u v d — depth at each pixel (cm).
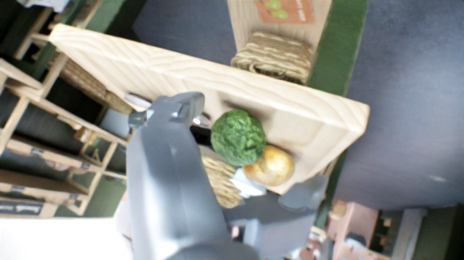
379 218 491.6
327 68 28.0
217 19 151.5
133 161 12.7
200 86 28.2
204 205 10.9
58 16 177.2
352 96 166.7
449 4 79.1
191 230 9.9
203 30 168.7
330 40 29.0
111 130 260.9
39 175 216.6
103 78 44.6
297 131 28.8
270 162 36.5
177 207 10.5
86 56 35.9
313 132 27.0
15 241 401.9
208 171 72.8
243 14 88.2
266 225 12.3
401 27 100.1
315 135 27.6
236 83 26.5
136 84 39.0
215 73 27.5
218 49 183.7
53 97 207.3
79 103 235.2
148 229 10.1
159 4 161.0
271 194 14.6
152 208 10.4
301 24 80.8
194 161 12.4
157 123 15.5
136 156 12.6
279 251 13.5
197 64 28.4
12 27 156.1
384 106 160.2
